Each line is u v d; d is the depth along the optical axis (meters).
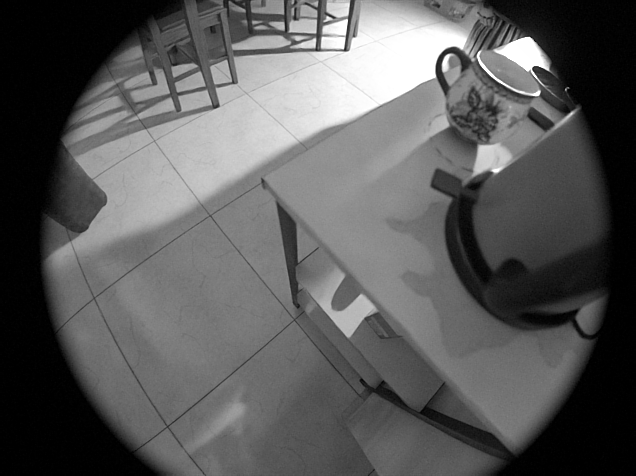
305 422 0.853
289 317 0.992
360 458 0.820
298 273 0.585
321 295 0.570
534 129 0.353
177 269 1.018
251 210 1.159
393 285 0.231
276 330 0.968
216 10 1.068
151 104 1.371
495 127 0.259
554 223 0.152
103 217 1.069
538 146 0.173
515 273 0.173
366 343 0.539
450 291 0.235
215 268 1.037
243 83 1.500
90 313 0.904
